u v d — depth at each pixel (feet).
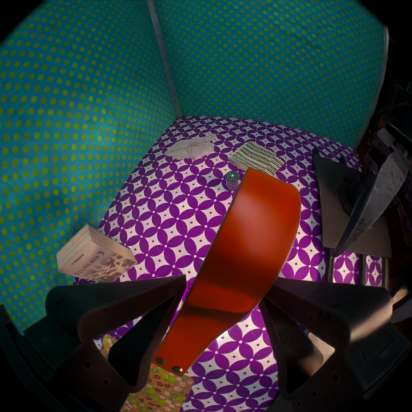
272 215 0.188
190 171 1.735
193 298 0.217
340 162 1.510
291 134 1.921
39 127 0.602
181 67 1.738
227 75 1.695
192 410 0.396
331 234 1.002
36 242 0.755
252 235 0.184
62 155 0.919
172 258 1.227
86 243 0.732
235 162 1.648
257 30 0.915
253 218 0.189
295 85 1.415
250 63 1.409
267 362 0.635
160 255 1.254
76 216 1.207
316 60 0.920
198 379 0.625
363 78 0.635
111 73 1.028
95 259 0.842
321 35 0.541
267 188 0.213
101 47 0.710
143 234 1.387
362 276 0.724
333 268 0.866
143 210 1.538
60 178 0.958
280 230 0.179
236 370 0.643
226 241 0.190
